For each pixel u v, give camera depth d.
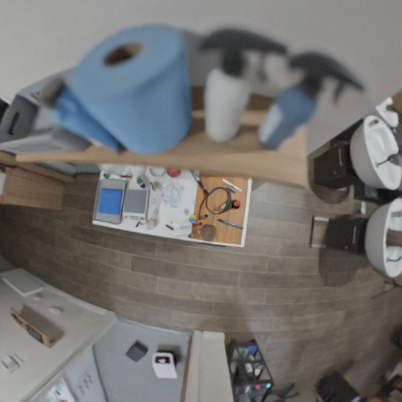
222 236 0.946
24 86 0.253
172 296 1.788
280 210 1.858
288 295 1.781
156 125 0.250
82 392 1.009
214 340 1.599
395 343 1.399
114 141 0.320
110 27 0.174
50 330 0.993
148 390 1.648
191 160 0.345
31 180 1.299
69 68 0.244
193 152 0.347
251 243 1.832
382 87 0.180
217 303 1.781
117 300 1.780
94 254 1.823
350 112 0.308
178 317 1.767
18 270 1.680
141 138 0.273
